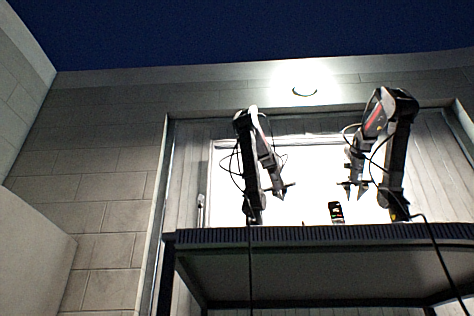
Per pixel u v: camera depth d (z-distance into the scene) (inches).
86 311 62.97
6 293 51.31
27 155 85.80
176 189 81.65
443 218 73.12
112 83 99.70
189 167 84.95
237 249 33.11
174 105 92.80
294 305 57.96
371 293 54.92
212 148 78.91
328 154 77.81
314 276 45.97
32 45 93.56
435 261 40.24
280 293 54.60
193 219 76.70
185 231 32.88
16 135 85.95
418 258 39.43
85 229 72.72
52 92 99.15
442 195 76.05
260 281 48.19
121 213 74.38
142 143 85.61
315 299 58.32
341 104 89.39
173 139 90.12
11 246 51.75
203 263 40.86
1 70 82.65
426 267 42.41
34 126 91.57
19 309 53.82
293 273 44.72
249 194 38.55
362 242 31.72
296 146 79.70
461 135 84.25
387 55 99.11
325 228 32.21
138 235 71.09
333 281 48.26
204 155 86.85
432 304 54.90
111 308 62.97
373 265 41.77
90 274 66.96
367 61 98.12
